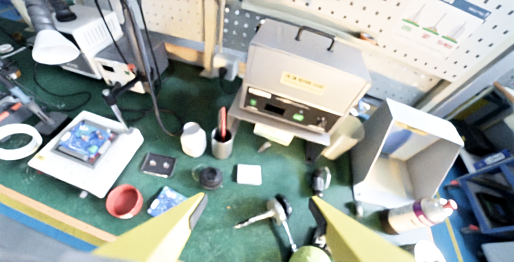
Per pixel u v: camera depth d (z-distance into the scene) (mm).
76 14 535
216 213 443
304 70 364
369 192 548
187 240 394
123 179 445
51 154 384
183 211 93
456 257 1202
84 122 432
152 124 563
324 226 91
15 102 438
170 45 743
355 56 405
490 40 407
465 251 1242
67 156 387
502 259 1049
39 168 360
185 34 695
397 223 450
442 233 1309
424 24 429
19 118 453
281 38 381
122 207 402
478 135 1716
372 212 514
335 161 605
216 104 663
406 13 424
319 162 592
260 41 354
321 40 420
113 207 396
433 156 542
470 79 519
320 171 523
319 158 601
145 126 554
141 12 364
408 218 420
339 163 603
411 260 56
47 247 837
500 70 460
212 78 745
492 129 1831
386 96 689
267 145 578
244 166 525
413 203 422
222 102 675
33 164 361
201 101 660
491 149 1606
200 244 394
